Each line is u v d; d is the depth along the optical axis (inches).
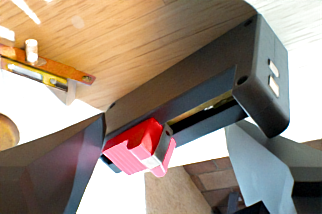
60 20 7.66
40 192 4.60
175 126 7.48
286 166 4.11
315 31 6.35
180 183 61.53
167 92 6.52
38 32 8.02
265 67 5.20
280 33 6.54
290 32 6.48
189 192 63.40
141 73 7.96
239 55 5.51
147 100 6.97
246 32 6.02
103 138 6.96
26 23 7.95
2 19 8.06
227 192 64.79
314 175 3.92
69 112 9.39
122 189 47.83
